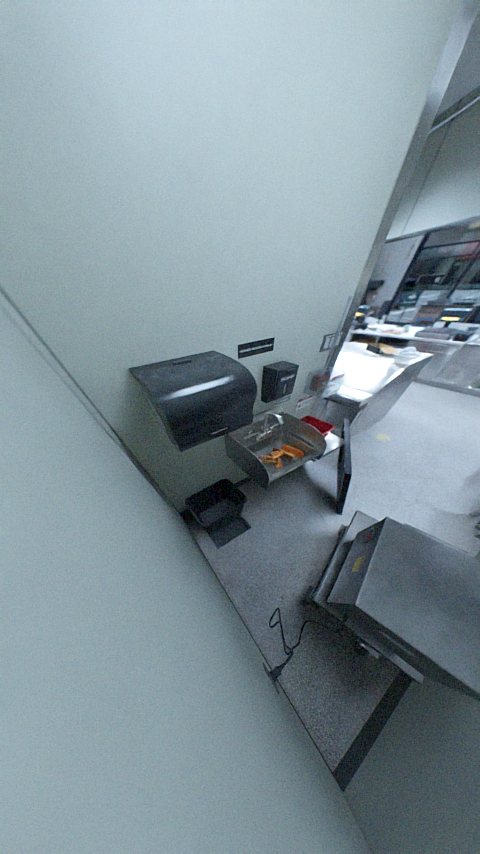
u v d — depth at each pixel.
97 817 0.070
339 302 0.957
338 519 1.549
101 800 0.073
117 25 0.309
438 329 2.909
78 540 0.154
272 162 0.505
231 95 0.406
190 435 0.672
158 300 0.573
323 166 0.566
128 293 0.528
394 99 0.550
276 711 0.465
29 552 0.108
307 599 1.089
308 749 0.561
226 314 0.705
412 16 0.464
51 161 0.353
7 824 0.053
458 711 0.657
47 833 0.058
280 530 1.506
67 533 0.147
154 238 0.485
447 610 0.580
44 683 0.079
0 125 0.313
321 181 0.588
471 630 0.545
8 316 0.357
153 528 0.419
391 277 5.811
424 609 0.585
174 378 0.587
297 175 0.549
